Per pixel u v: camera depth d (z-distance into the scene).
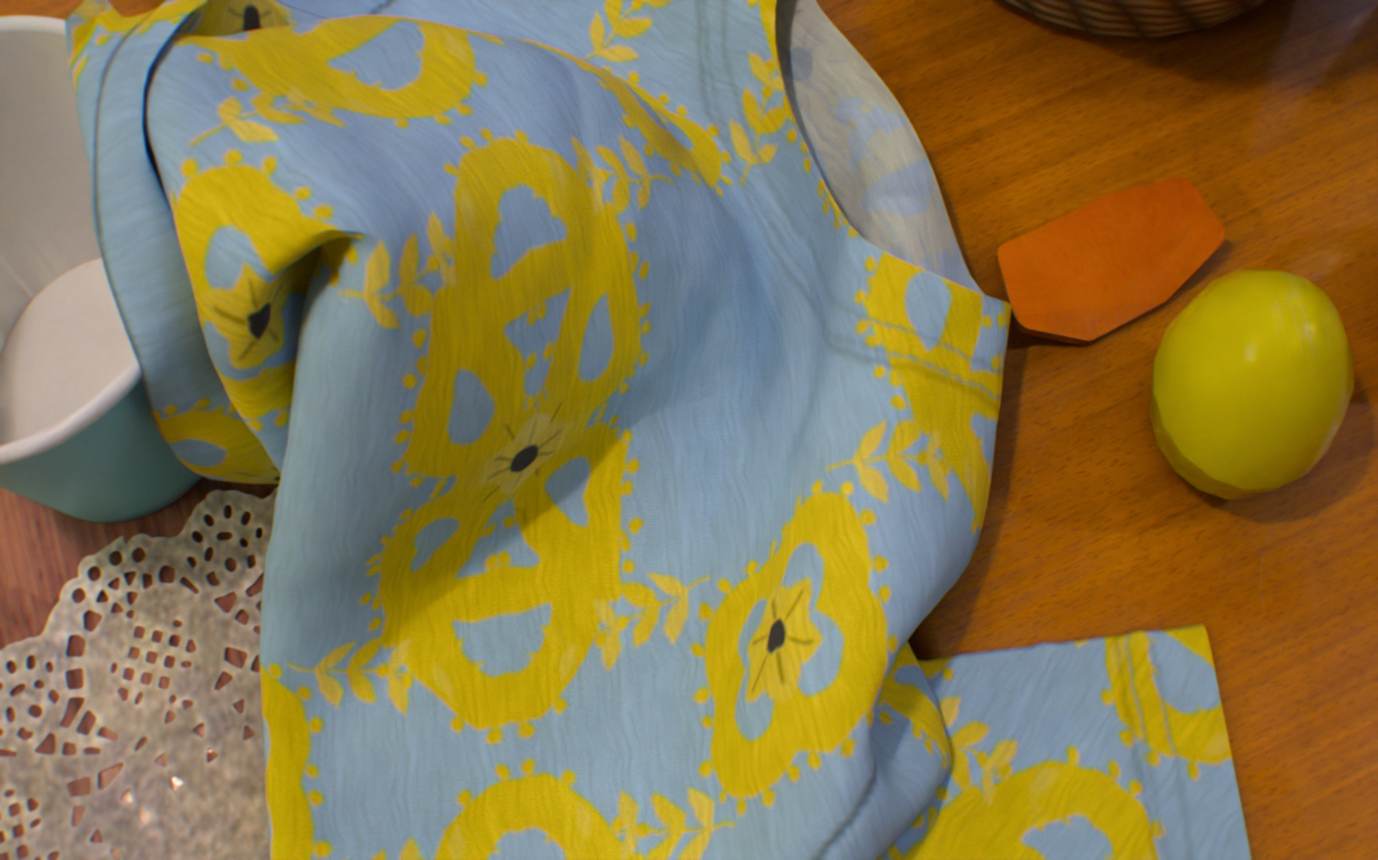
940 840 0.357
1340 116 0.415
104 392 0.308
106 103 0.310
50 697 0.371
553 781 0.358
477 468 0.343
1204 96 0.417
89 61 0.323
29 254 0.386
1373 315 0.398
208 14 0.337
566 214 0.340
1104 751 0.363
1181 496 0.384
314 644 0.353
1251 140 0.413
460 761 0.360
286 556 0.338
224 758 0.365
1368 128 0.414
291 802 0.353
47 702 0.370
